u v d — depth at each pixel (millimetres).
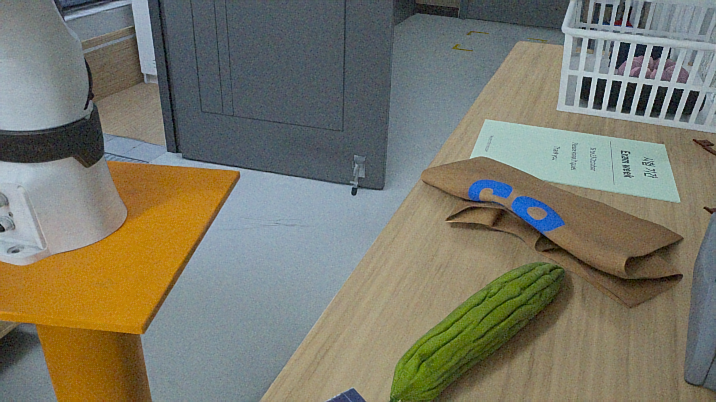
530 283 423
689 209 594
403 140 3163
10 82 609
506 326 394
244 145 2758
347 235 2352
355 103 2515
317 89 2533
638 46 948
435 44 4829
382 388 381
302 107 2590
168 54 2716
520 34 5196
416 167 2890
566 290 475
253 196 2597
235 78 2615
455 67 4308
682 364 408
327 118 2582
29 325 1856
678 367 405
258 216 2455
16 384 1651
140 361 859
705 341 379
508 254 516
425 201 592
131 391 848
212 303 1973
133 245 709
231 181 855
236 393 1648
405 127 3317
